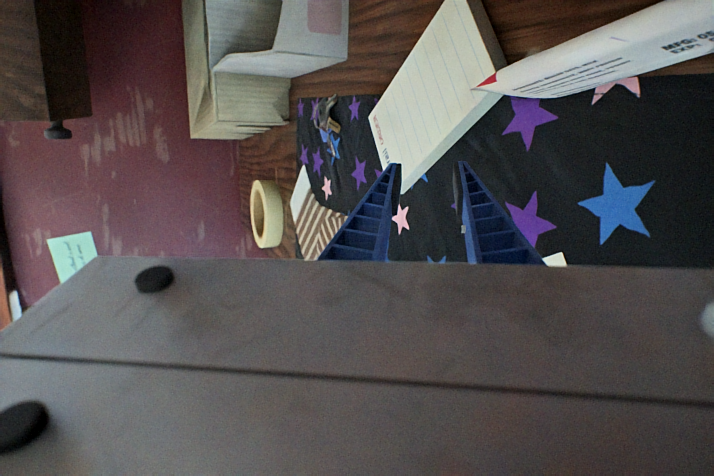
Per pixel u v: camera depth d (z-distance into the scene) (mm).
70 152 789
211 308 65
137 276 71
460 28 242
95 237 844
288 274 71
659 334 53
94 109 787
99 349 59
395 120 311
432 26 264
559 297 61
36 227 798
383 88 348
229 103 527
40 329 64
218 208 929
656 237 169
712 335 53
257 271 73
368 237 128
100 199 830
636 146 173
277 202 631
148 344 59
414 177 307
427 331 57
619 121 178
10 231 783
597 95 186
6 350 61
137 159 838
